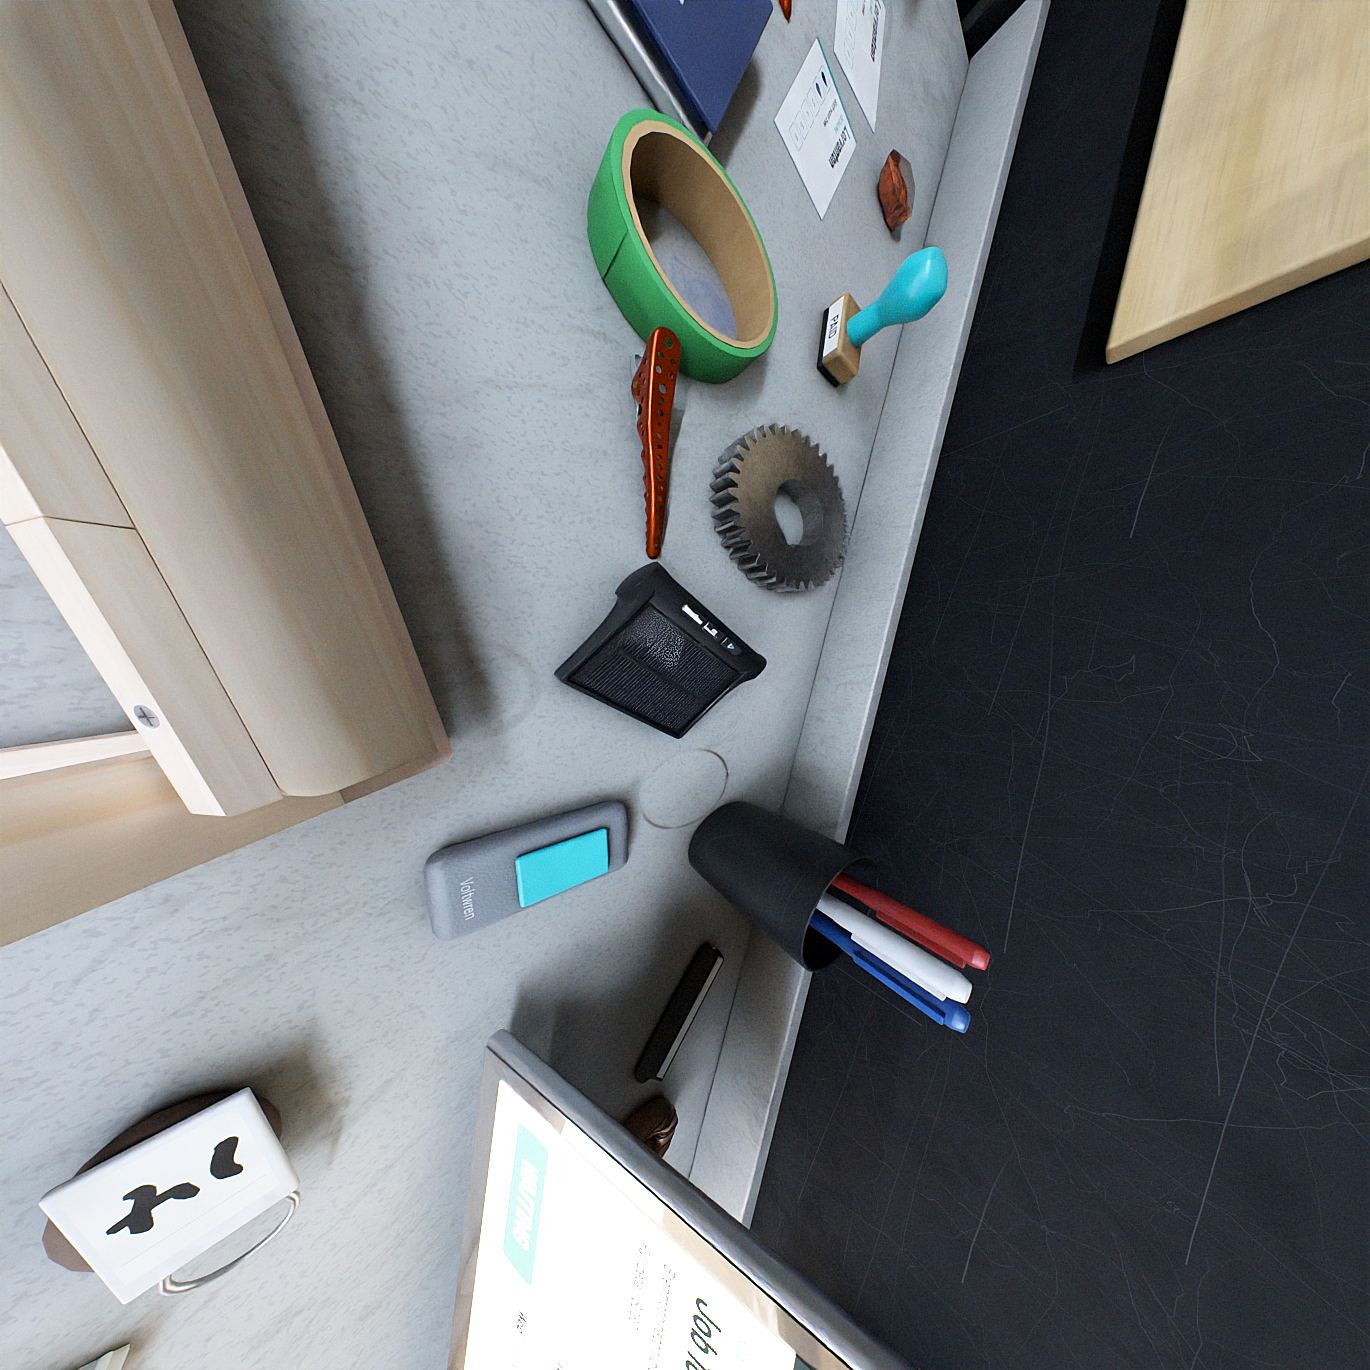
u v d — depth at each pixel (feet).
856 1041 0.726
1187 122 0.608
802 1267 0.712
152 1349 0.355
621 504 0.537
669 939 0.732
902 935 0.706
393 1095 0.457
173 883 0.322
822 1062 0.765
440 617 0.418
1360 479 0.447
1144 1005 0.482
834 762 0.837
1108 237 0.700
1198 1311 0.412
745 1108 0.818
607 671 0.499
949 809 0.693
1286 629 0.463
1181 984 0.465
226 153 0.250
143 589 0.185
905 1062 0.660
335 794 0.288
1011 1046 0.565
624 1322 0.362
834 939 0.558
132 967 0.315
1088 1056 0.508
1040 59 0.885
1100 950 0.520
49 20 0.169
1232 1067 0.428
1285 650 0.461
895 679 0.824
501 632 0.460
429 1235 0.510
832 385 0.811
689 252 0.549
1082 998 0.523
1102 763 0.558
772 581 0.713
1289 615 0.464
